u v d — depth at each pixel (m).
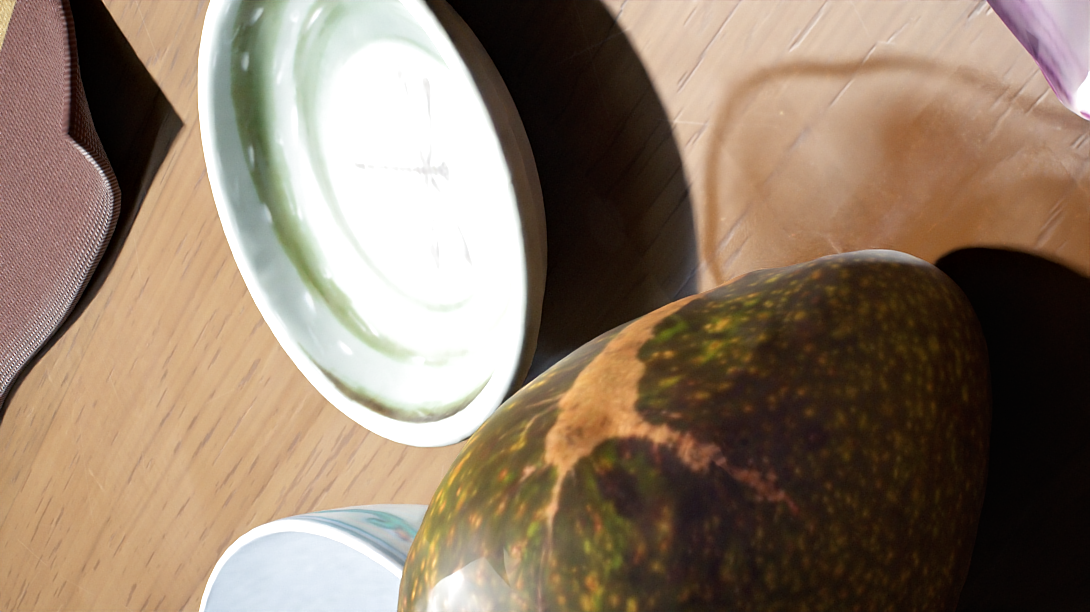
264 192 0.501
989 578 0.403
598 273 0.455
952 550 0.360
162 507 0.613
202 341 0.573
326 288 0.499
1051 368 0.378
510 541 0.350
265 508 0.575
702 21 0.414
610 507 0.346
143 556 0.629
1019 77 0.366
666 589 0.342
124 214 0.583
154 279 0.581
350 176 0.491
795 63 0.400
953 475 0.361
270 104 0.495
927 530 0.355
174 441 0.598
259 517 0.578
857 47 0.389
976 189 0.378
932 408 0.359
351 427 0.536
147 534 0.624
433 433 0.468
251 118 0.497
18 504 0.677
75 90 0.551
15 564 0.690
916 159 0.386
